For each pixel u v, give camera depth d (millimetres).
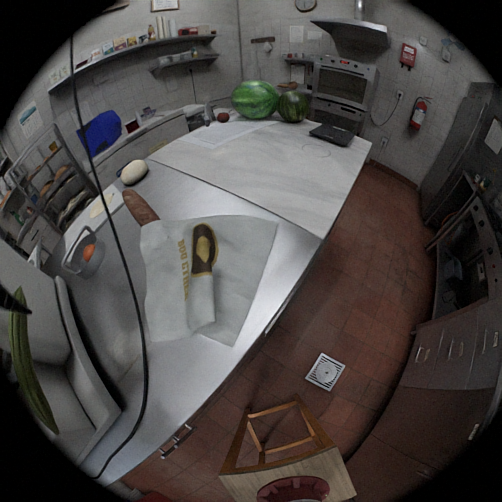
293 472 178
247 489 136
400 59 653
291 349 961
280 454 551
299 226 352
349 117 1360
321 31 861
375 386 758
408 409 425
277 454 552
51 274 285
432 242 1198
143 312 256
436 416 227
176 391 188
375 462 260
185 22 651
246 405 767
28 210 516
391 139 1604
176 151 576
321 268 1253
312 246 324
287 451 563
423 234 1412
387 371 801
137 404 162
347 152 541
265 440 622
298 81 1673
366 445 431
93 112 796
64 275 287
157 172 497
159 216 379
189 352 225
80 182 1108
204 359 221
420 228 1457
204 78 1586
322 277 1215
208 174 460
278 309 264
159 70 980
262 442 605
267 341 994
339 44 936
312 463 192
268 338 1003
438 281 895
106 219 383
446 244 1145
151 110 1262
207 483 348
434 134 1098
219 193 411
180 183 446
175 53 993
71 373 125
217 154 527
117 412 125
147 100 1242
